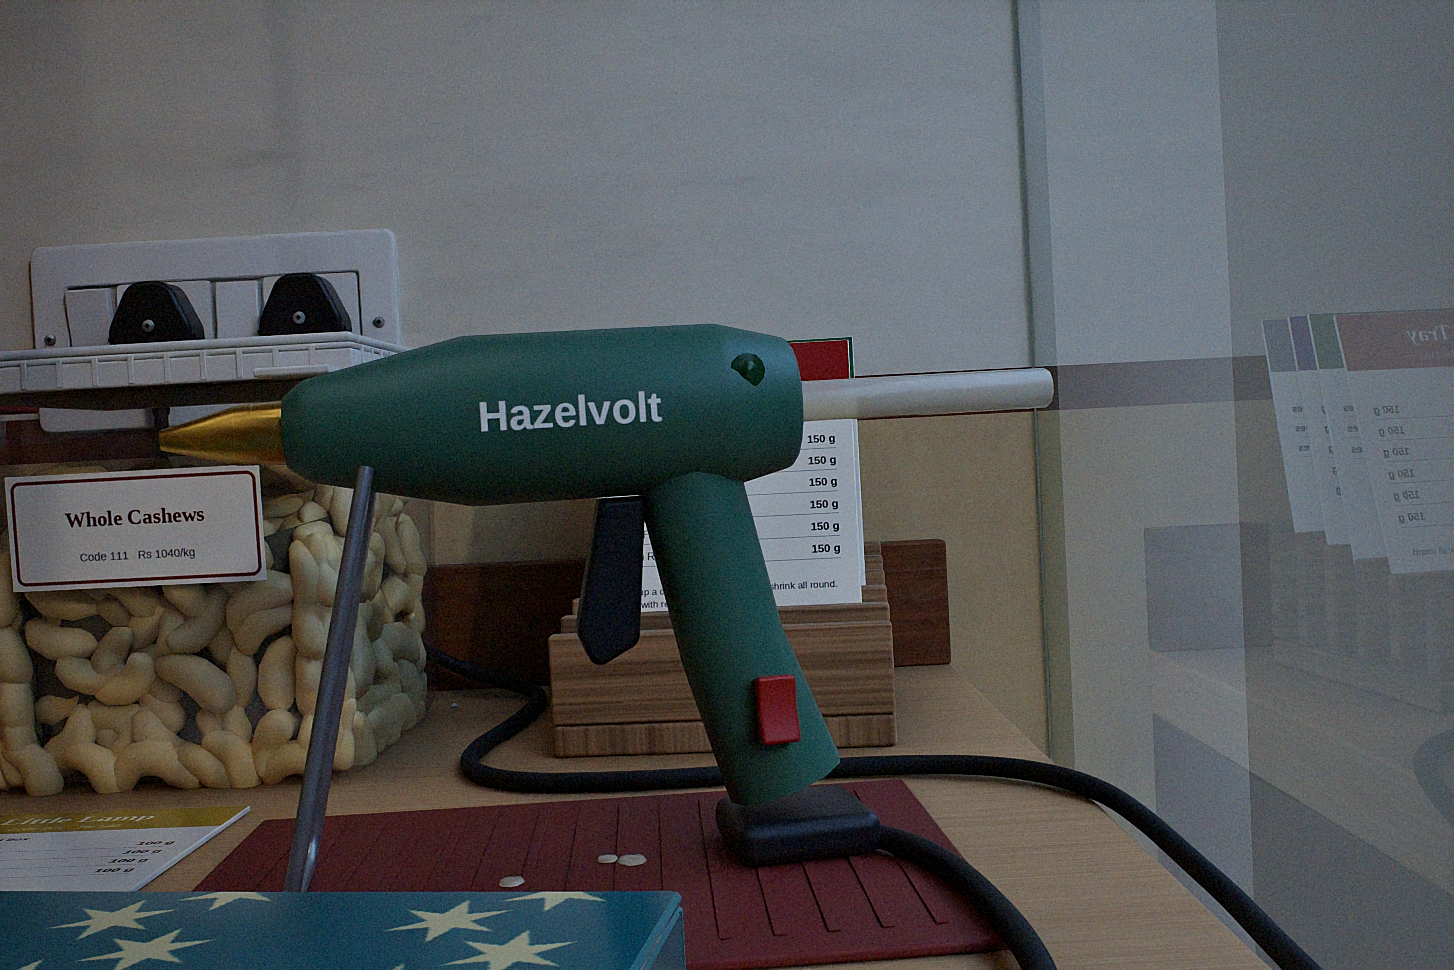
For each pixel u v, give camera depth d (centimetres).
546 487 36.1
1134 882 34.8
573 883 36.0
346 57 70.6
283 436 35.2
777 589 56.5
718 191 70.9
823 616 54.1
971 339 71.2
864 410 38.5
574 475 35.9
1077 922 32.2
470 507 71.2
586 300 71.0
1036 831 39.7
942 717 56.6
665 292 71.1
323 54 70.6
